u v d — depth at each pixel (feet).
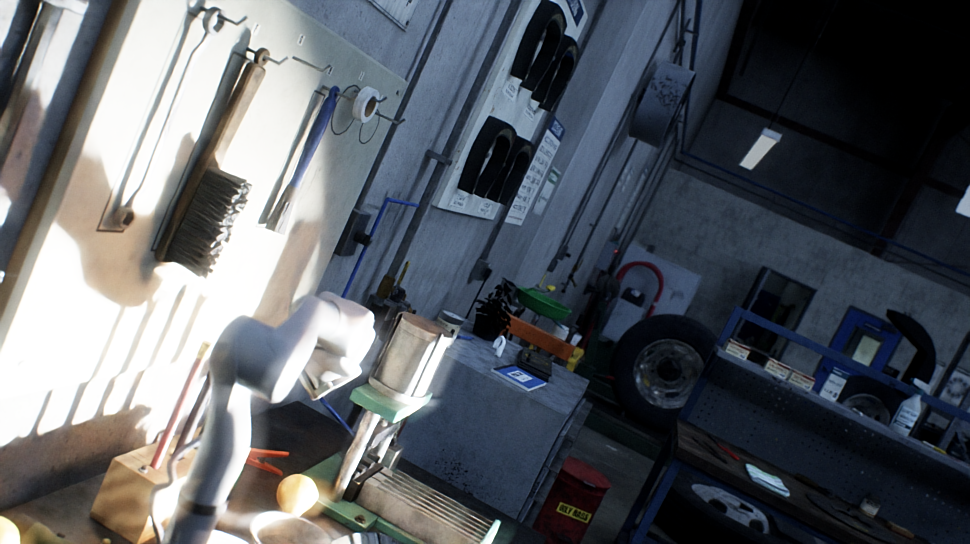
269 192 4.645
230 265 4.615
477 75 7.156
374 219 6.786
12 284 3.232
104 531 3.937
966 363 42.695
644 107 18.464
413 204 6.956
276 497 5.006
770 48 61.291
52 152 3.180
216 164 3.872
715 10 27.425
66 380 3.704
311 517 4.960
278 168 4.614
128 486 3.943
